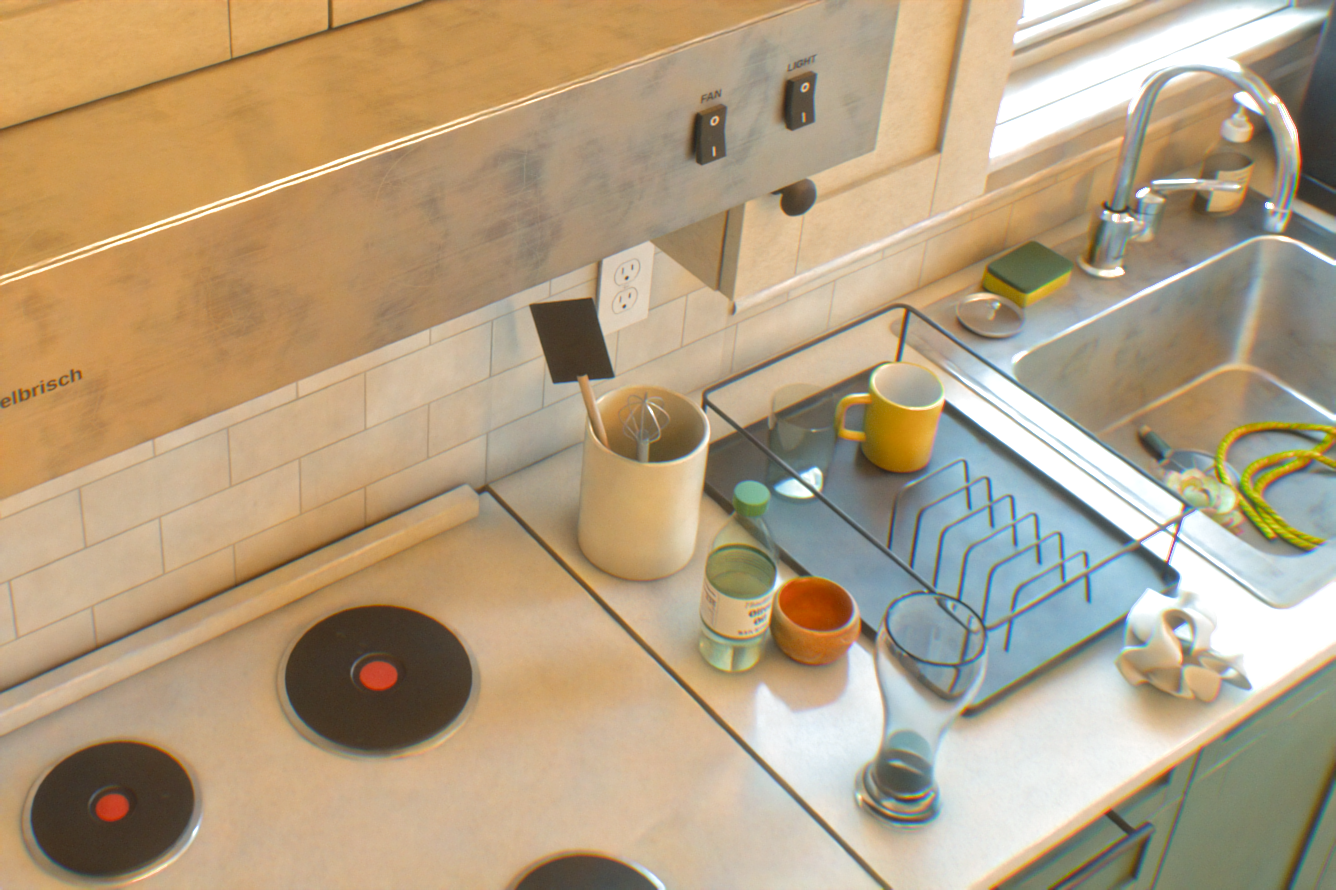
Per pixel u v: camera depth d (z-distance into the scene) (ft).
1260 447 8.094
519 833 5.649
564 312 6.184
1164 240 8.196
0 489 3.549
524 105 3.855
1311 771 7.336
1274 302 8.361
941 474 6.943
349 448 6.363
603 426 6.562
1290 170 7.081
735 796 5.772
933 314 7.739
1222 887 7.392
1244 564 6.597
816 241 5.419
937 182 5.624
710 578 6.003
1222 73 7.191
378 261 3.830
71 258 3.392
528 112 3.871
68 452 3.601
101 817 5.648
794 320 7.488
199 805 5.695
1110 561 6.107
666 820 5.696
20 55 3.646
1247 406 8.314
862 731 5.977
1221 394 8.379
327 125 3.744
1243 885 7.536
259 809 5.704
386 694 6.043
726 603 5.988
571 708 6.042
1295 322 8.313
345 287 3.811
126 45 3.773
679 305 7.020
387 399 6.355
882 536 6.674
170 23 3.807
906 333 7.625
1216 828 7.009
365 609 6.341
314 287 3.763
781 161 4.424
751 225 5.209
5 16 3.605
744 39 4.144
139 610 6.158
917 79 5.370
